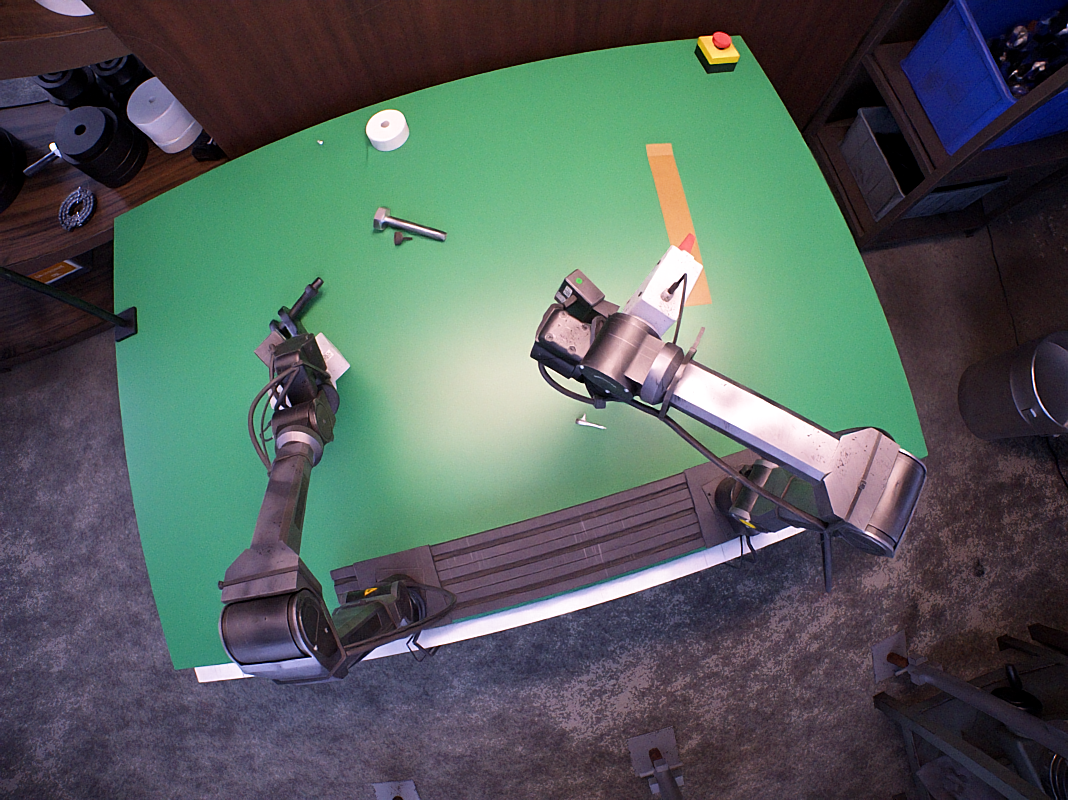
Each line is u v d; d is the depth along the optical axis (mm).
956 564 1498
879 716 1425
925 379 1601
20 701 1474
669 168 965
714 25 1066
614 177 963
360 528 874
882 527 391
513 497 878
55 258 1179
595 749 1446
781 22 1069
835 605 1496
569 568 820
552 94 997
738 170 964
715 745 1436
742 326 916
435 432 897
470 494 880
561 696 1477
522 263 939
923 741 1240
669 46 1017
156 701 1469
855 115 1755
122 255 968
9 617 1519
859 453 406
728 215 949
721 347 910
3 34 708
